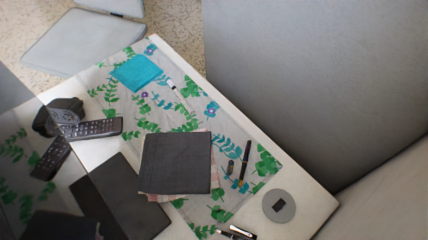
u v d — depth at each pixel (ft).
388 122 1.562
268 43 1.991
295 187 1.928
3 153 0.702
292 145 2.611
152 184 1.872
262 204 1.855
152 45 2.700
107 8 4.244
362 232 1.032
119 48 3.905
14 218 0.539
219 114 2.257
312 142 2.307
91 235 0.898
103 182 1.891
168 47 2.691
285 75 2.056
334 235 1.357
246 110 2.957
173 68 2.535
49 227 0.657
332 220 1.712
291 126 2.420
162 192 1.844
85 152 2.067
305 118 2.181
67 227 0.759
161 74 2.485
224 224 1.790
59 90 2.390
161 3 6.933
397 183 1.170
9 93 1.178
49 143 1.232
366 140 1.788
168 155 2.007
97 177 1.910
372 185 1.564
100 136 2.102
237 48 2.362
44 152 1.059
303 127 2.280
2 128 0.816
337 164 2.209
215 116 2.246
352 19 1.363
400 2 1.142
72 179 1.169
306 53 1.750
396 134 1.568
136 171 1.986
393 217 0.889
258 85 2.451
